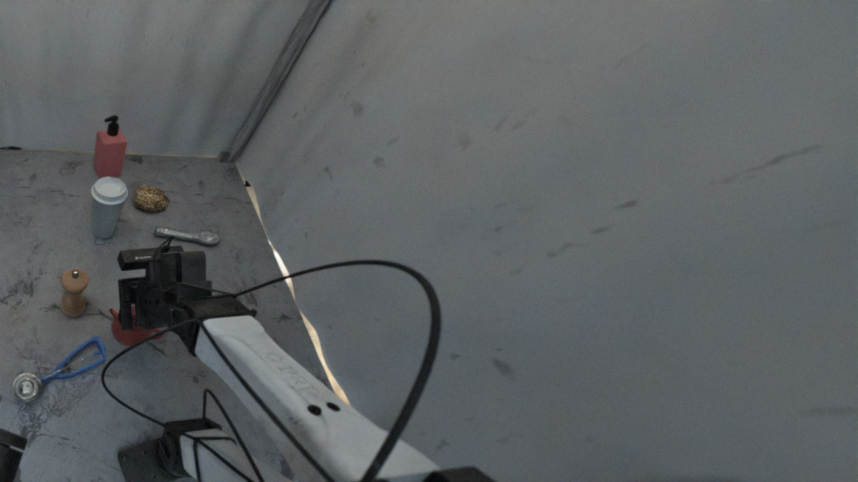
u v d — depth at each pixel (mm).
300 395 228
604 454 300
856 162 210
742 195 246
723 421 248
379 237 530
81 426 559
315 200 674
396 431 159
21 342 649
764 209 238
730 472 243
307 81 724
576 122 327
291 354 643
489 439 384
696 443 257
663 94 281
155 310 470
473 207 409
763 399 236
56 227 838
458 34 432
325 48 674
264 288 736
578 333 326
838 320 216
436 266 455
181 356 637
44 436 549
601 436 304
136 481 505
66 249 794
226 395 594
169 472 497
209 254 792
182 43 760
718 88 259
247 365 269
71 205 888
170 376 613
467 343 414
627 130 300
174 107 899
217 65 797
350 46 620
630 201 298
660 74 281
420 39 480
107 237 816
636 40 295
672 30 276
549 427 338
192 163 1010
